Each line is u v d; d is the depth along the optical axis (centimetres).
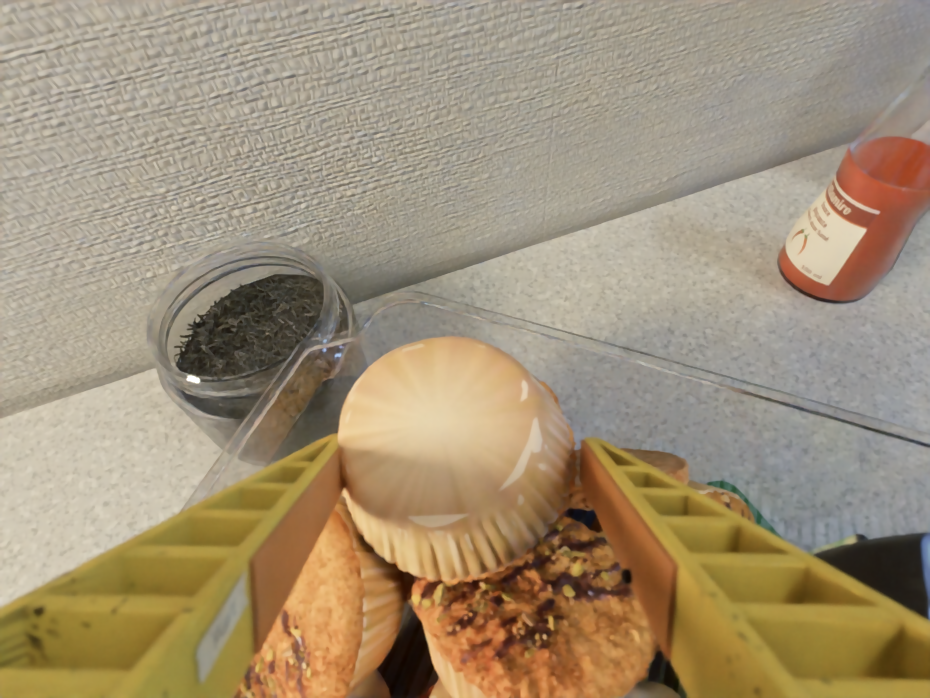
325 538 16.1
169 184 26.2
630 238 38.1
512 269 37.0
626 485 12.5
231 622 8.4
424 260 36.5
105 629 7.6
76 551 27.6
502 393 15.3
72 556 27.5
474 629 14.7
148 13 20.9
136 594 9.2
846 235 30.5
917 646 7.4
